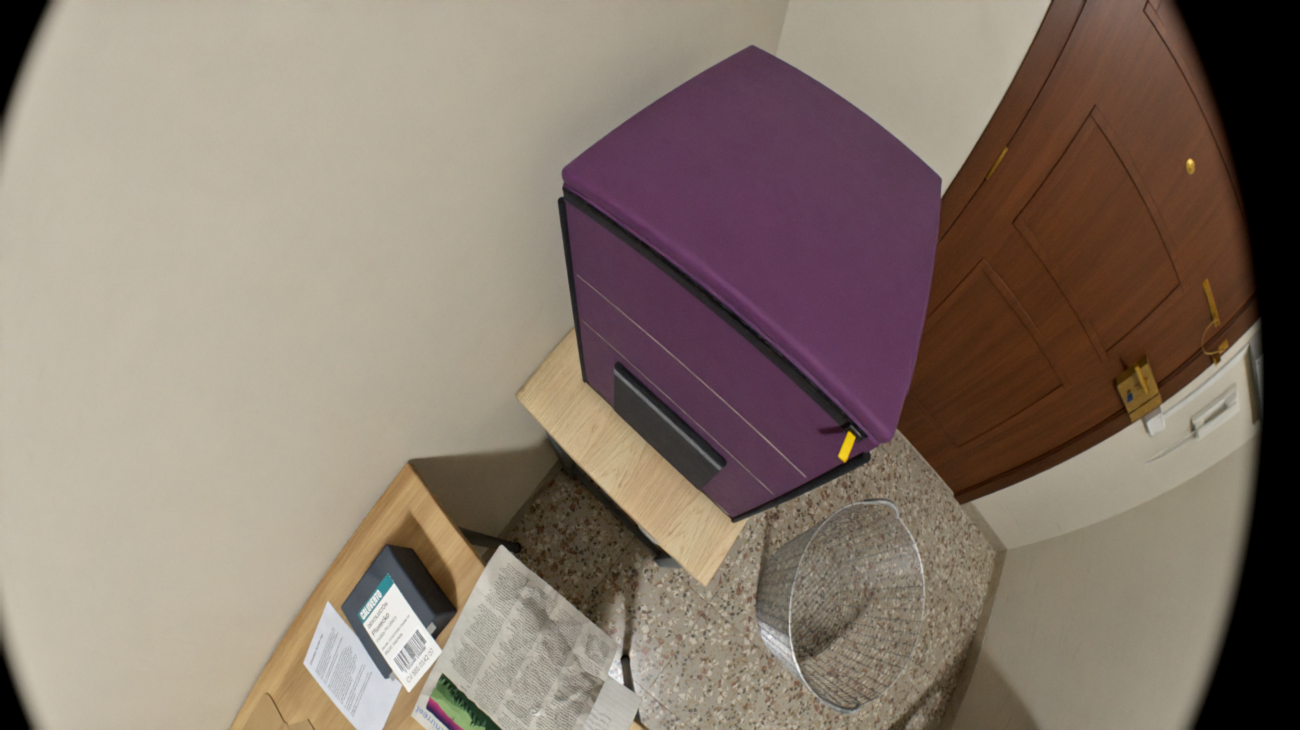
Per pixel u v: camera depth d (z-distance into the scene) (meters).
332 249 0.265
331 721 0.362
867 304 0.274
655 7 0.396
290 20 0.125
